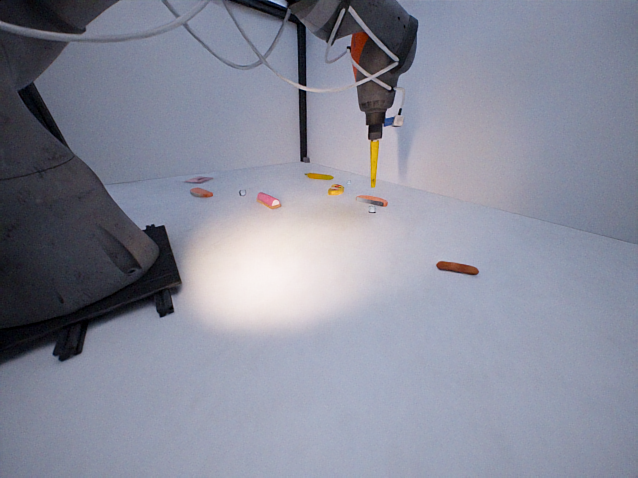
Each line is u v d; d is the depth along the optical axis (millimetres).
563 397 232
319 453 190
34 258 263
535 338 298
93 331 295
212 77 1052
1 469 175
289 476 177
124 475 175
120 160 956
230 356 268
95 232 310
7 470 175
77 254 291
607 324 320
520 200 708
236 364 260
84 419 208
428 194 909
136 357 264
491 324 318
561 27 537
